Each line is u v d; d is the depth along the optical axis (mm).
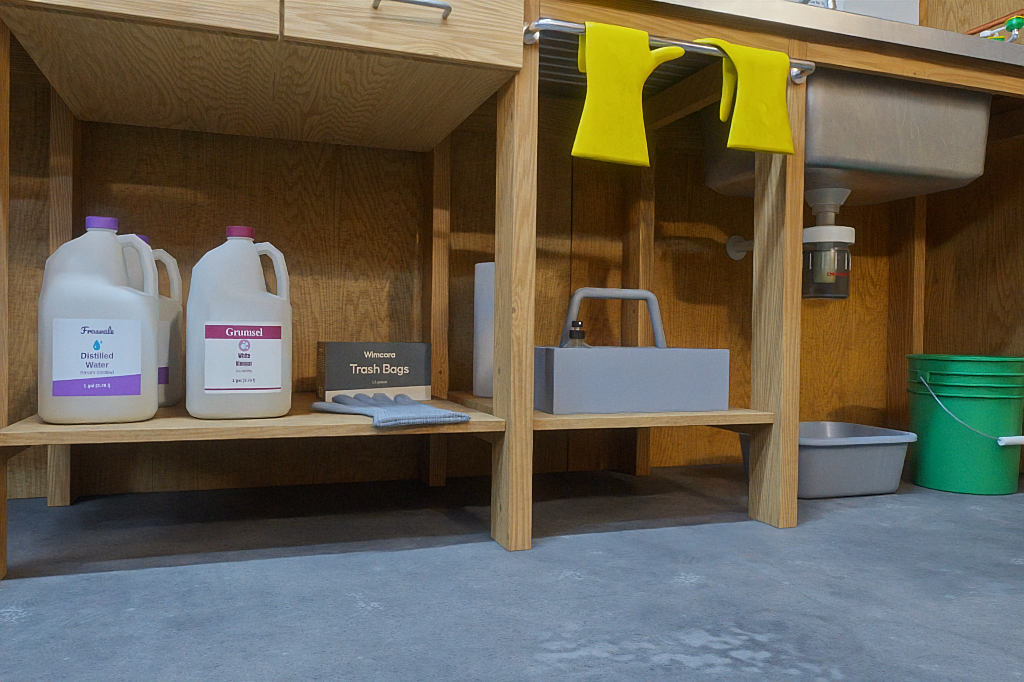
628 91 1182
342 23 1082
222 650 816
